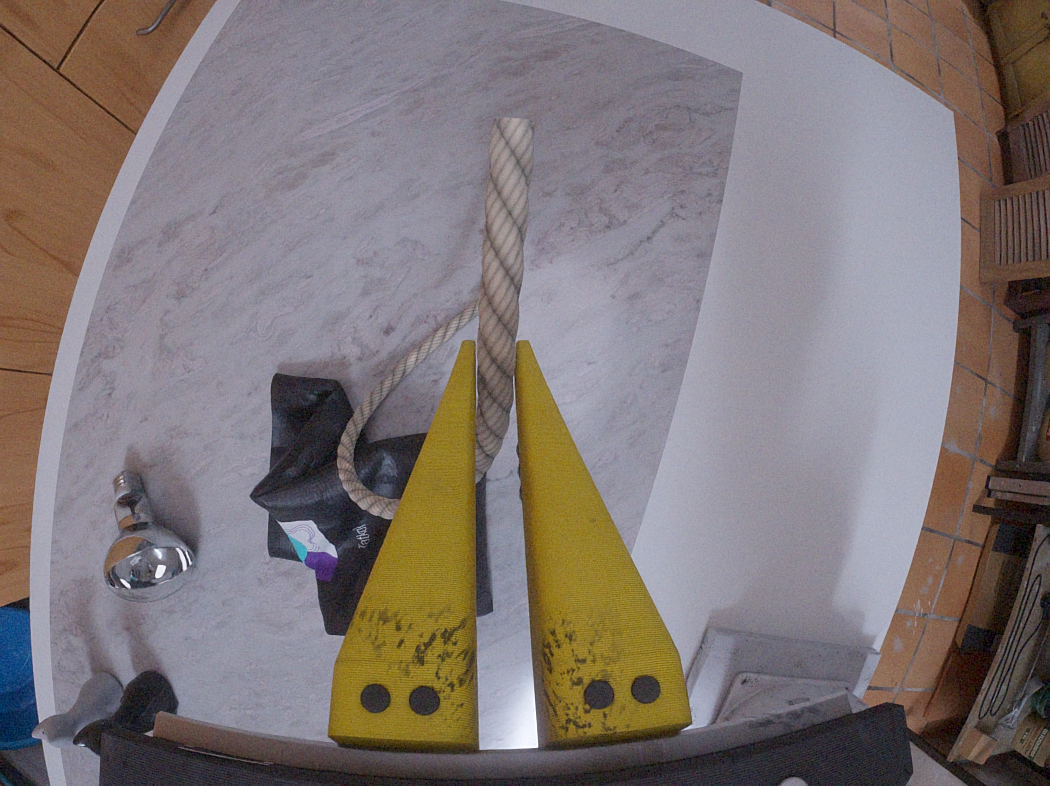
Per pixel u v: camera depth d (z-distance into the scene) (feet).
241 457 1.163
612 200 1.216
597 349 1.197
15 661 2.712
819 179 1.244
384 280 1.193
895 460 1.210
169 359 1.169
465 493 0.312
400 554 0.271
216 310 1.179
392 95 1.218
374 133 1.211
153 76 1.821
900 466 1.209
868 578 1.192
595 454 1.185
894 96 1.275
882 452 1.210
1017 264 3.476
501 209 0.349
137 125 1.880
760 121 1.248
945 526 3.840
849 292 1.229
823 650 1.123
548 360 1.193
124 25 1.464
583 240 1.209
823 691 1.049
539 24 1.240
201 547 1.148
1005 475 3.886
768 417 1.205
